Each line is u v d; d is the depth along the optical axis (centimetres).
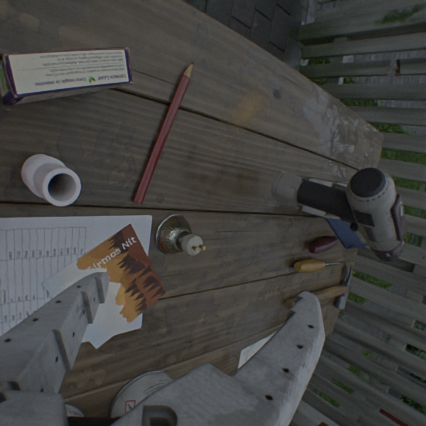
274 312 58.7
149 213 34.3
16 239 25.2
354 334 130.7
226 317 48.6
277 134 46.0
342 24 137.2
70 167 27.2
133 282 34.8
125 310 34.7
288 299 61.2
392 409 115.1
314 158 54.8
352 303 132.5
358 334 129.3
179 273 39.5
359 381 126.9
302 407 117.1
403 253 117.1
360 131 66.0
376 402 120.3
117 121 29.1
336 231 50.8
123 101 29.0
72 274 29.5
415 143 114.1
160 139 32.1
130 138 30.5
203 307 44.2
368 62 128.3
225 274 45.7
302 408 116.5
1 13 20.4
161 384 37.9
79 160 27.6
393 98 120.6
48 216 26.8
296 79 46.1
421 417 106.8
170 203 35.9
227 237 43.9
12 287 25.7
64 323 8.0
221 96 37.0
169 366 42.8
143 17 27.9
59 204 19.7
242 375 6.5
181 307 41.2
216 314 46.6
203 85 34.8
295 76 45.7
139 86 29.7
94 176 29.0
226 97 37.6
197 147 36.5
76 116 26.4
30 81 17.2
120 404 35.9
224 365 51.9
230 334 50.6
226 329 49.4
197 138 36.2
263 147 44.5
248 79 39.3
